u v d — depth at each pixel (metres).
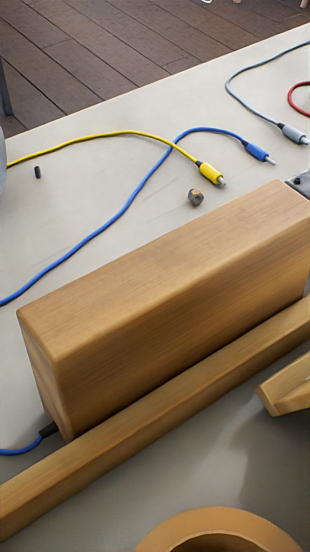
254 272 0.383
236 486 0.379
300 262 0.413
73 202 0.570
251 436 0.402
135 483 0.382
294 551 0.306
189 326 0.376
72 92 2.161
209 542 0.322
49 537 0.361
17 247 0.530
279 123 0.638
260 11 2.576
